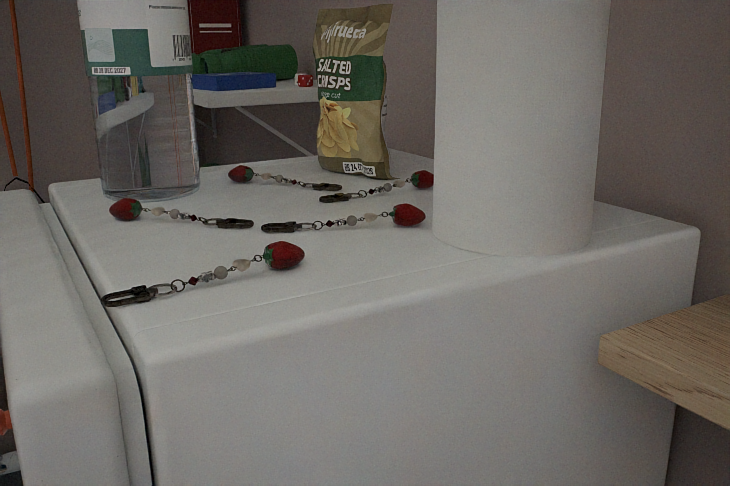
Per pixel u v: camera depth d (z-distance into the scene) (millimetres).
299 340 334
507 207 419
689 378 356
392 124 892
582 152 418
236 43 1270
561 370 445
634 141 565
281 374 334
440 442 403
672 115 530
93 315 376
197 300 360
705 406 350
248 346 320
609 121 584
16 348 312
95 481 298
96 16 527
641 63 547
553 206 419
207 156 1659
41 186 1499
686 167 526
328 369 348
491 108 405
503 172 413
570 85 399
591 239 461
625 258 450
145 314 342
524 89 396
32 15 1408
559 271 420
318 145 692
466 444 416
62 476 289
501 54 394
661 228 486
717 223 510
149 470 323
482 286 390
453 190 438
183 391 309
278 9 1154
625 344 394
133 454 317
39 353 304
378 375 366
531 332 421
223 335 318
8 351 313
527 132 404
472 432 416
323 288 376
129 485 314
